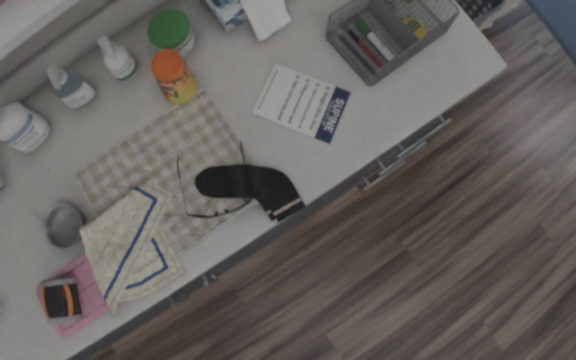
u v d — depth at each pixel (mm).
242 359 1743
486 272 1815
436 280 1809
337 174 958
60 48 920
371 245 1834
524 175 1895
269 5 967
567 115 1954
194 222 936
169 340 1752
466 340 1761
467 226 1851
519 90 1971
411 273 1814
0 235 923
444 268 1818
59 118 976
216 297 1789
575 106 1964
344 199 1868
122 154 961
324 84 993
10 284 902
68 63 987
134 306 902
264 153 965
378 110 985
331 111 982
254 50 1009
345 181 1307
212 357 1742
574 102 1968
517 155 1912
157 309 1389
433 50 1015
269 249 1827
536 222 1856
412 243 1837
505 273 1814
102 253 898
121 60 912
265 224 938
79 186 947
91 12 914
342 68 1003
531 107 1956
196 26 1020
